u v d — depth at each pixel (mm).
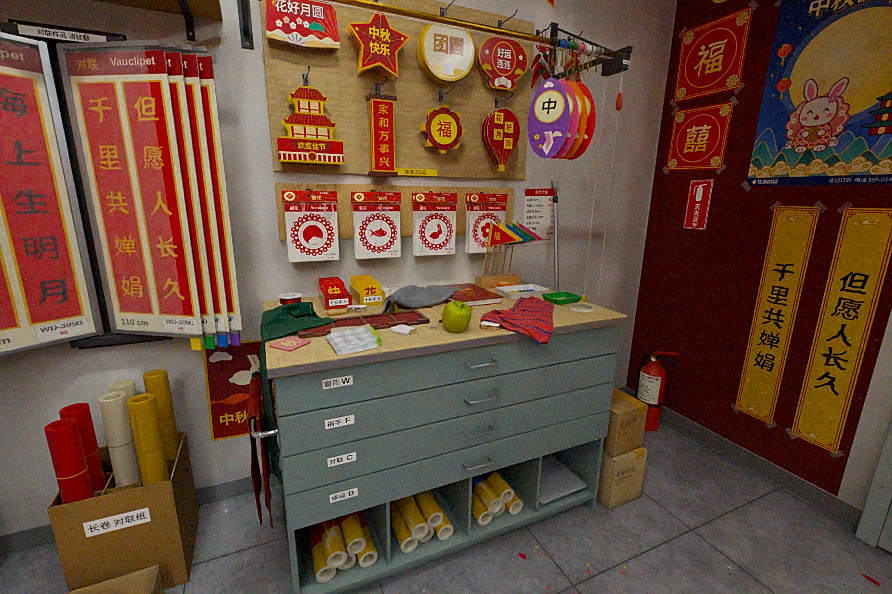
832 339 1658
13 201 1185
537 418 1441
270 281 1629
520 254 2093
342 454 1159
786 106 1731
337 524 1393
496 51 1733
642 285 2471
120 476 1320
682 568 1450
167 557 1325
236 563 1446
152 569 1251
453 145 1749
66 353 1411
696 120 2084
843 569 1454
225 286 1388
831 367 1669
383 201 1661
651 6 2078
